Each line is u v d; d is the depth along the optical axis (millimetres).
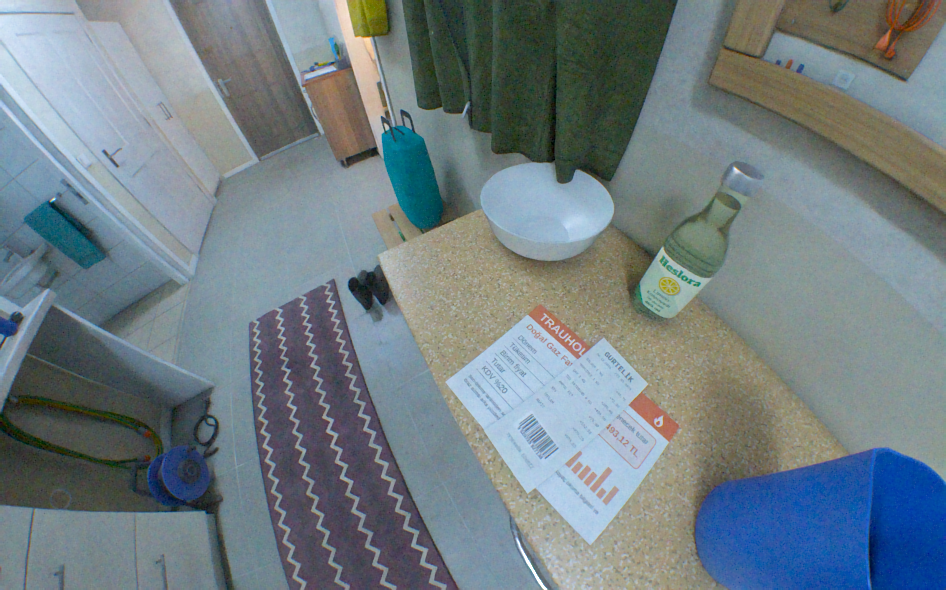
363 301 1319
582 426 239
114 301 1413
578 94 264
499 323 319
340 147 2219
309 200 2105
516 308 330
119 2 1033
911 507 58
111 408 703
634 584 151
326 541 738
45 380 467
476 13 301
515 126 370
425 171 883
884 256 119
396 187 991
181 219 1721
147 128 1464
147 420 857
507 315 325
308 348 1251
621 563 163
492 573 685
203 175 2259
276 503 806
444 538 763
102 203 980
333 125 2051
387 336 1284
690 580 143
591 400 254
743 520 126
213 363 1206
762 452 195
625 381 262
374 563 701
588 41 220
